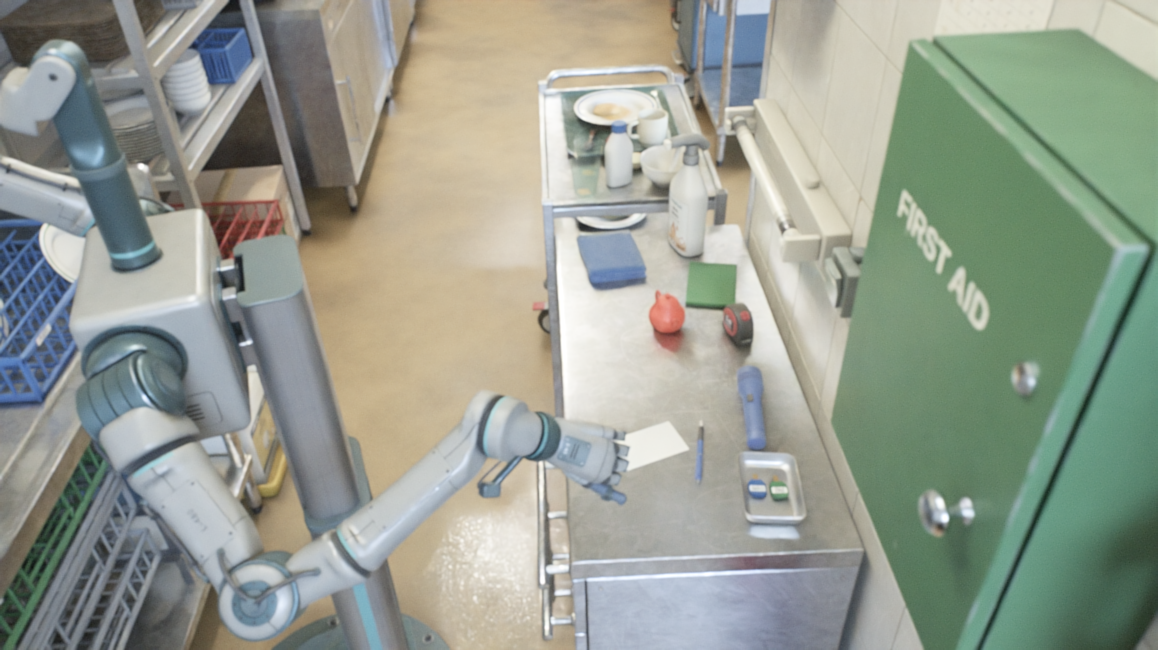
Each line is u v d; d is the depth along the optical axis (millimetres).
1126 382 514
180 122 2782
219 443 2410
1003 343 585
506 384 2872
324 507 1449
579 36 5521
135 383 1026
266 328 1219
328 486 1426
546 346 3024
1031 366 551
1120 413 529
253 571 1014
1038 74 640
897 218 751
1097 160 532
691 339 1638
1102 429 537
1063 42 688
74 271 1797
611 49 5315
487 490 1104
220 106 2869
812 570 1269
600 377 1560
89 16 2360
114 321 1095
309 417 1332
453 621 2172
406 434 2704
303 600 1030
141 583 2065
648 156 2108
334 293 3339
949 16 936
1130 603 649
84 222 1302
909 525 763
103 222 1123
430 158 4234
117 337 1091
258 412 2508
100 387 1034
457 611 2194
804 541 1258
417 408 2797
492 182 4014
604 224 2561
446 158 4228
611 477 1156
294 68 3405
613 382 1548
